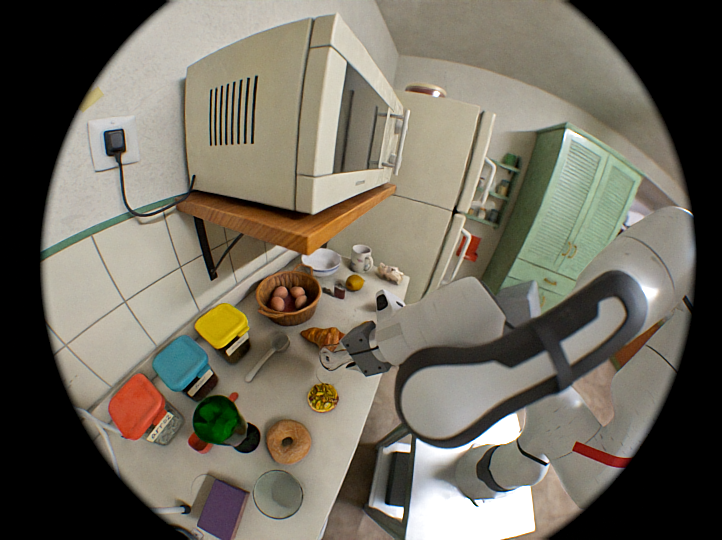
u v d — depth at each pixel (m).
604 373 1.237
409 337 0.252
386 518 0.324
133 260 0.232
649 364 0.096
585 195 0.851
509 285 1.342
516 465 0.206
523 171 1.286
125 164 0.174
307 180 0.218
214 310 0.385
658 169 0.619
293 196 0.236
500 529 0.180
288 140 0.200
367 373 0.322
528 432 0.217
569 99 0.808
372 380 0.436
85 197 0.122
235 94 0.186
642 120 0.418
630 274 0.088
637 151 0.695
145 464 0.131
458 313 0.220
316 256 0.811
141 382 0.194
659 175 0.632
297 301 0.566
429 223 0.810
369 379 0.437
